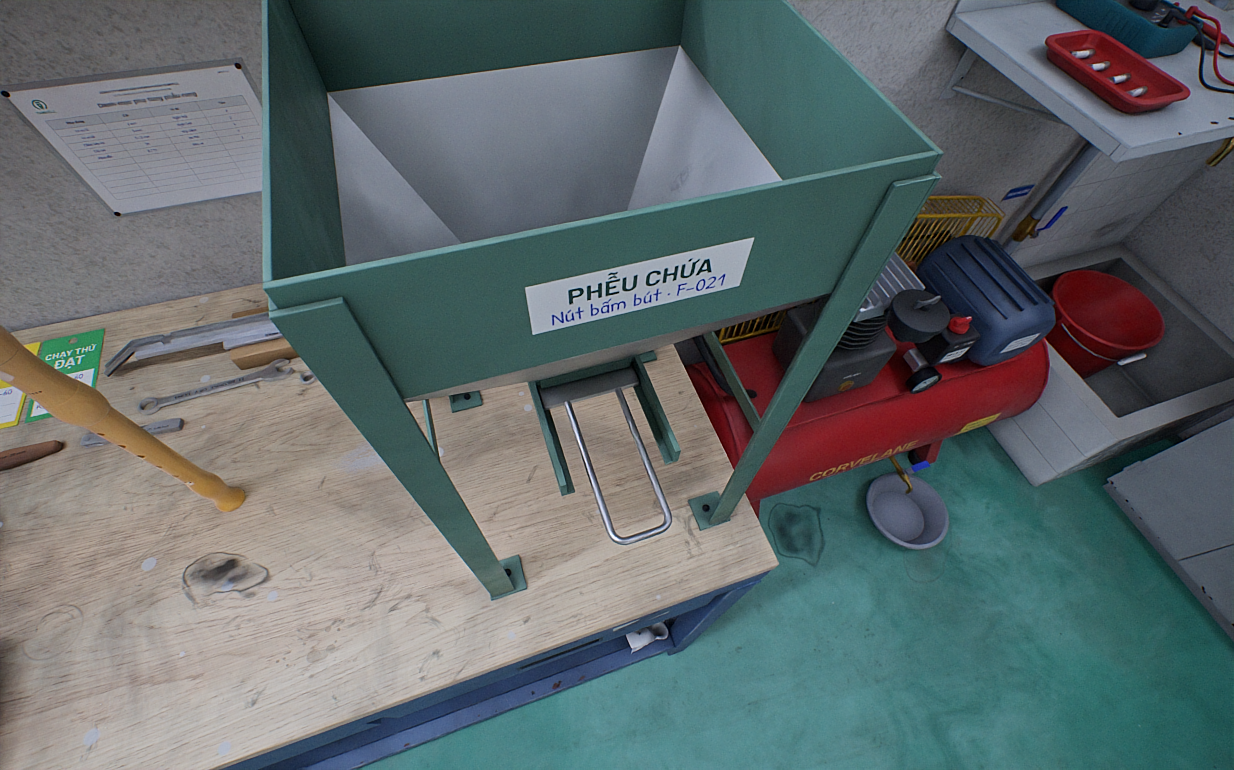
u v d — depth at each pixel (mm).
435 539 602
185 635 541
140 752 490
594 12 385
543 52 396
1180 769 1198
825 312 304
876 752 1191
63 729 496
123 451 641
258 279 795
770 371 1120
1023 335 1030
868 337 953
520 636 553
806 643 1302
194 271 752
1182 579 1417
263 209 194
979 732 1220
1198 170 1454
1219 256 1459
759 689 1246
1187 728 1241
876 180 230
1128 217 1538
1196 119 678
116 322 738
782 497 1497
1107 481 1564
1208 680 1296
